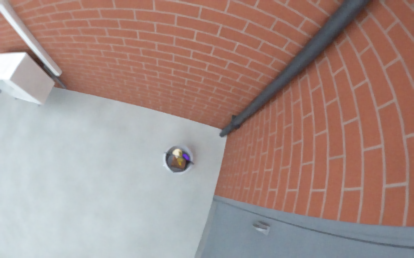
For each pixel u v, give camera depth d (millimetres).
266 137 913
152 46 896
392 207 109
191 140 1798
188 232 1554
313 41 414
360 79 262
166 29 740
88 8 649
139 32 800
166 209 1613
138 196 1640
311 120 526
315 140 483
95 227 1536
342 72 346
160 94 1475
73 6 630
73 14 692
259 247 611
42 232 1467
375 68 190
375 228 139
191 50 848
